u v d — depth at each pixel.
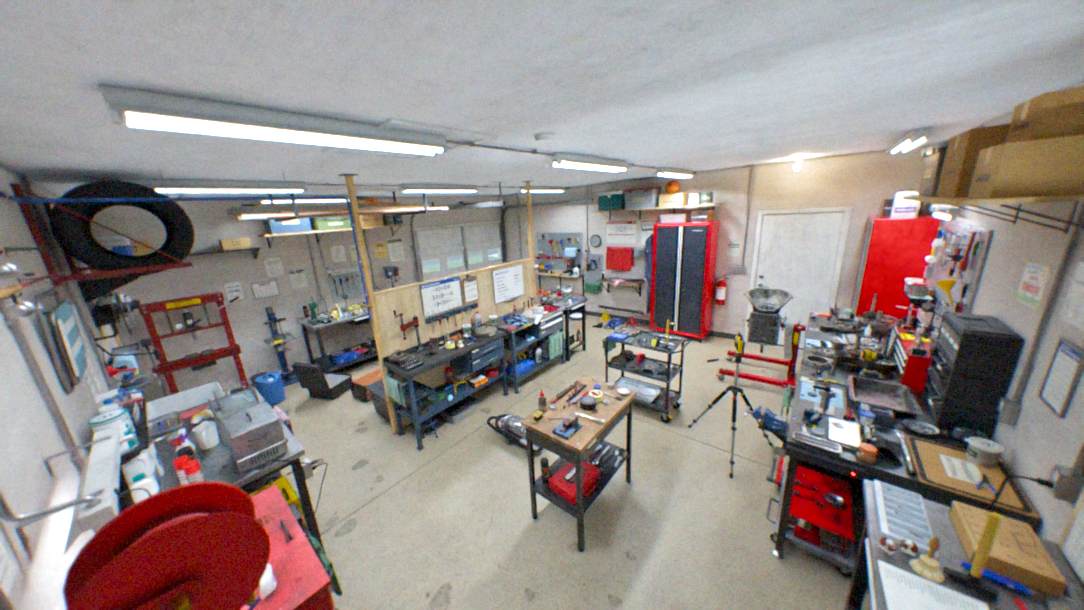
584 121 1.766
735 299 5.531
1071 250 1.555
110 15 0.688
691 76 1.234
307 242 5.364
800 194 4.707
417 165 2.831
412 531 2.583
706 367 4.799
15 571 0.837
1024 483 1.617
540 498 2.800
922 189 2.190
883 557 1.335
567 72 1.120
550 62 1.036
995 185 1.314
